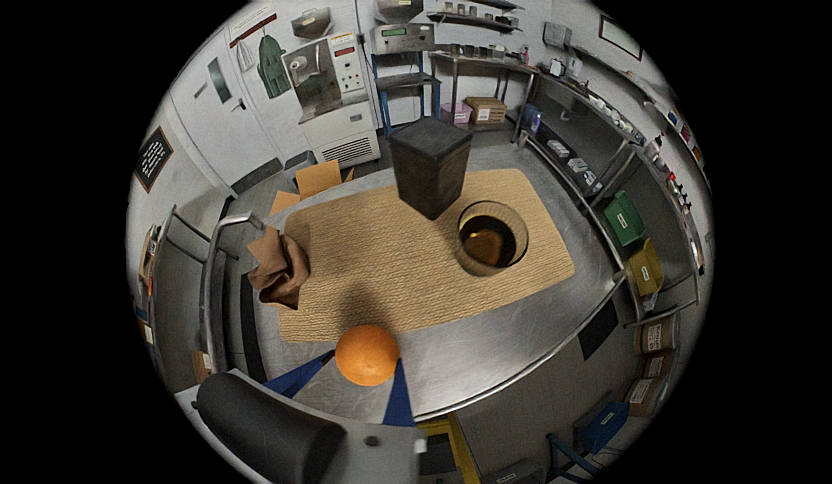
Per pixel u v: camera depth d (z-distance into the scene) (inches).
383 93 38.70
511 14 22.77
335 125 43.52
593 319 34.33
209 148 32.98
